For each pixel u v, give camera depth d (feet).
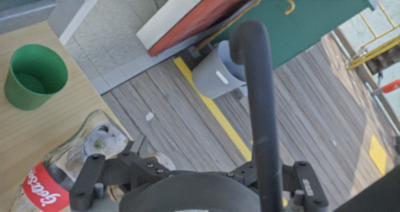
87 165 0.688
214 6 5.908
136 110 5.806
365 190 0.256
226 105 7.575
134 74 6.137
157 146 5.769
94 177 0.641
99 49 5.833
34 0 2.272
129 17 6.710
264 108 0.273
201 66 6.976
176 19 6.060
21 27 1.512
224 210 0.412
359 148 11.714
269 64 0.264
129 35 6.488
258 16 7.056
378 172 12.013
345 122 11.843
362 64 15.173
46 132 1.401
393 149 14.399
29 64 1.397
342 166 10.175
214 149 6.689
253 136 0.289
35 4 1.476
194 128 6.573
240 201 0.448
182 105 6.631
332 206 8.764
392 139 14.910
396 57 15.053
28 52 1.332
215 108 7.265
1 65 1.384
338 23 6.374
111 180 0.737
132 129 5.575
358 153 11.461
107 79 5.671
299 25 6.740
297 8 6.619
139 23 6.833
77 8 2.262
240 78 7.272
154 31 6.387
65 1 2.288
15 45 1.469
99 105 1.645
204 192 0.445
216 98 7.444
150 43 6.545
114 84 5.726
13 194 1.201
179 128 6.302
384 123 15.074
